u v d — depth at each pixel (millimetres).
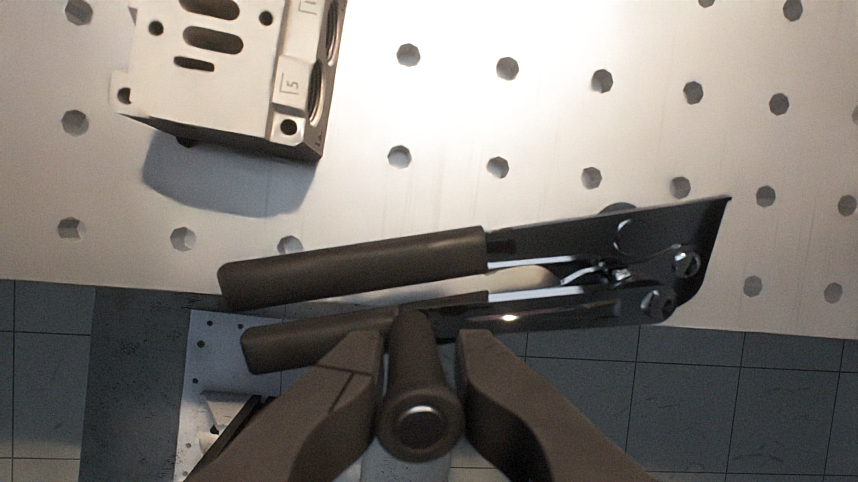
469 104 204
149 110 146
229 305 152
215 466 75
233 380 468
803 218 226
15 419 906
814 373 1083
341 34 195
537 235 157
